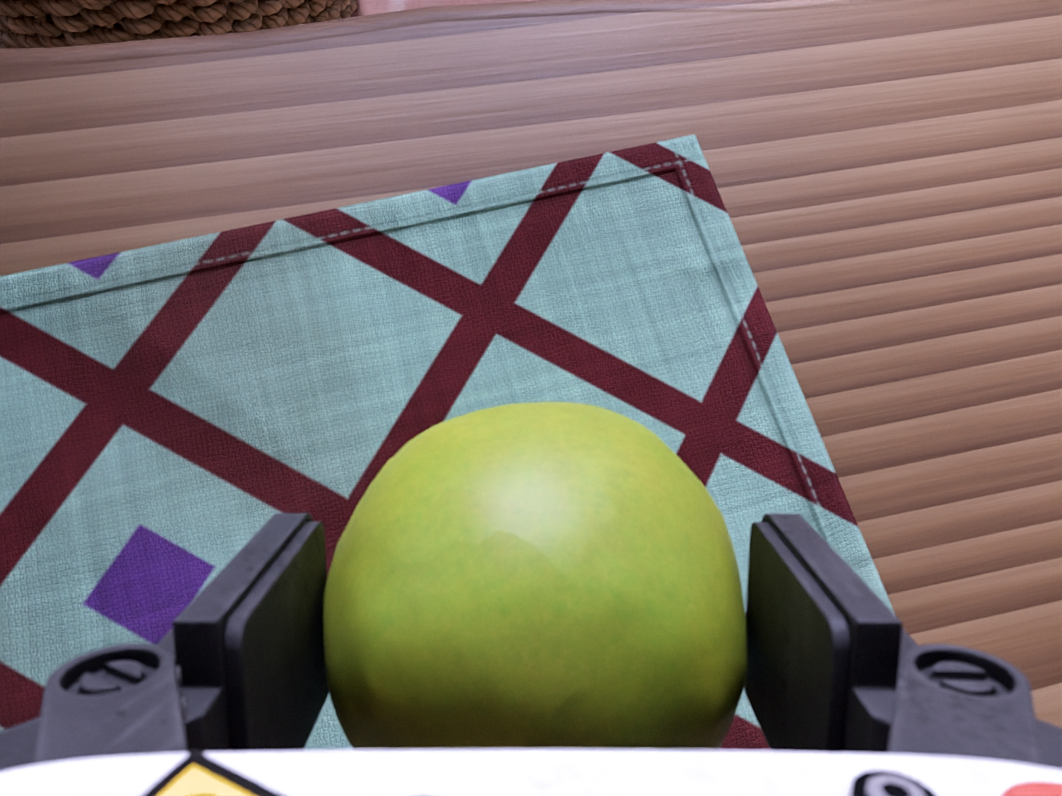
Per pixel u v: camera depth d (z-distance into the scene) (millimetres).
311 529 125
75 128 198
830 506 184
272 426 177
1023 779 60
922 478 193
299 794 57
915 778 59
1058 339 209
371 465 176
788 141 219
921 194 218
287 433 177
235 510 170
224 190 197
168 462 172
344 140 205
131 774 60
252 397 178
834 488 186
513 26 222
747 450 186
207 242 188
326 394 180
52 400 174
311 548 124
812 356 200
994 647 182
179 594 164
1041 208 221
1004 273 213
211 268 187
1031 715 79
